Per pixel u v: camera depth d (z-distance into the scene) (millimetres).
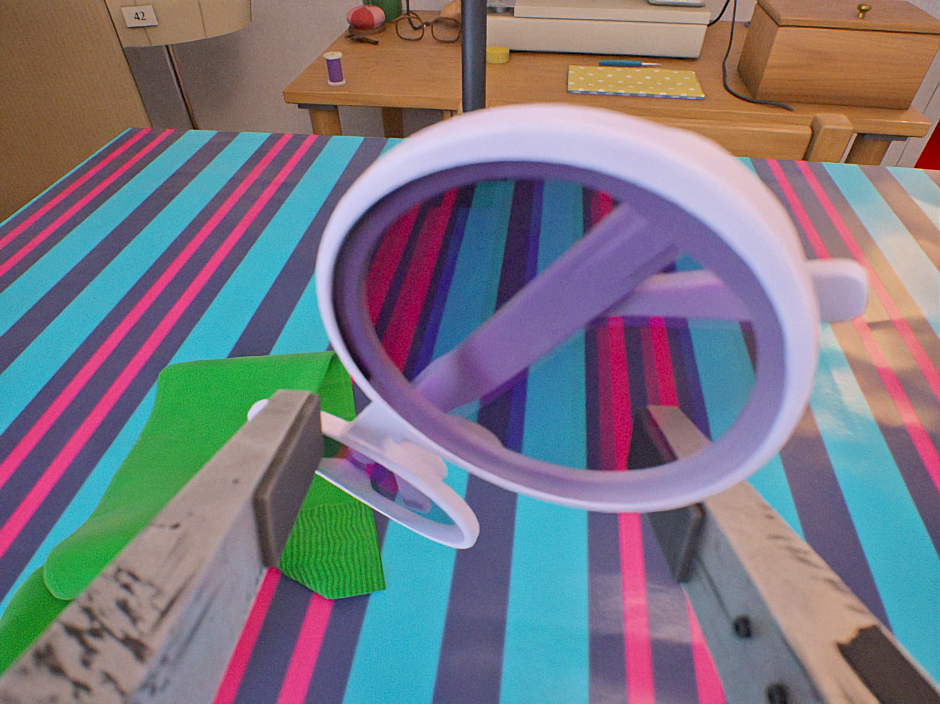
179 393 275
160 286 350
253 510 82
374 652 198
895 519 232
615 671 193
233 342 313
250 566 82
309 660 196
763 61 810
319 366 271
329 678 192
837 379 289
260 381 275
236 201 424
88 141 728
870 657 58
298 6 1259
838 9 786
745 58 890
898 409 274
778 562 71
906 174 448
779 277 54
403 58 984
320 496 238
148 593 62
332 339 84
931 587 211
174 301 339
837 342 308
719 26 1118
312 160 471
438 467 118
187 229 397
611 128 50
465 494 243
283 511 90
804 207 411
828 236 384
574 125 51
